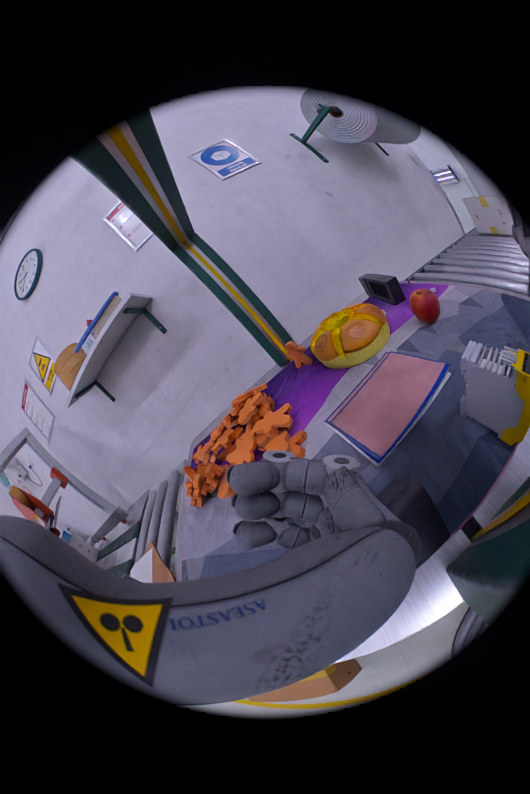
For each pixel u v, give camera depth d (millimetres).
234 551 257
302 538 130
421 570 96
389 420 231
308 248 645
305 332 807
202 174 395
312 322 793
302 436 334
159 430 864
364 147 309
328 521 111
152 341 693
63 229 287
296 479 122
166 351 724
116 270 519
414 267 730
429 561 97
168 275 595
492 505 78
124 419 800
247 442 363
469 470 121
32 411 607
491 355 97
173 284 617
